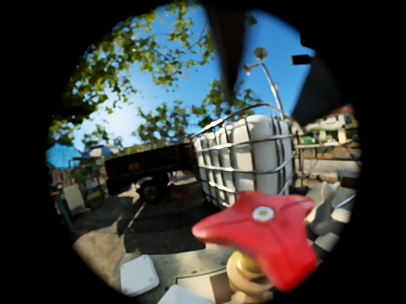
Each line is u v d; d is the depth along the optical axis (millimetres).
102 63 501
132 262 90
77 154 1979
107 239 663
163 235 911
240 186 755
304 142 1145
